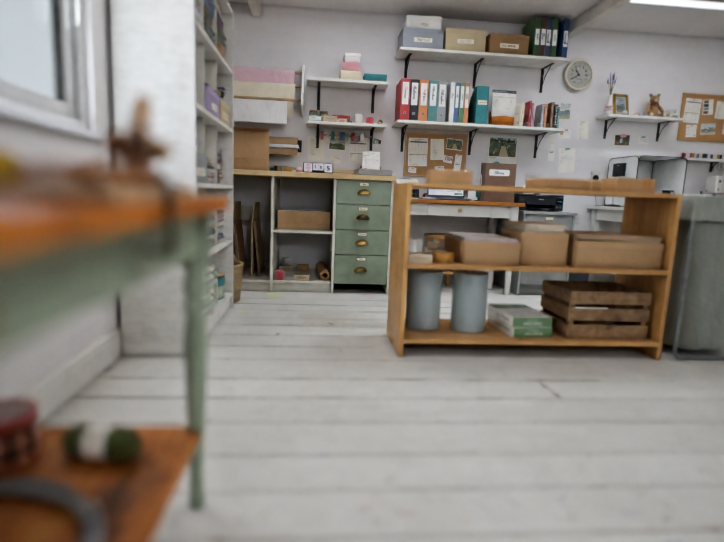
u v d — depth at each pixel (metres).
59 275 0.494
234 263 3.573
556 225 2.427
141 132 0.583
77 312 0.534
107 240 0.606
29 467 0.990
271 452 1.471
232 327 2.783
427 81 3.990
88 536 0.762
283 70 4.090
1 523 0.826
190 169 2.153
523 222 2.505
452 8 3.997
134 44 2.058
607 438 1.645
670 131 4.542
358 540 1.113
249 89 4.020
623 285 2.716
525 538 1.142
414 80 3.983
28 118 1.454
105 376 2.000
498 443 1.581
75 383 1.823
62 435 1.120
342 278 3.828
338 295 3.769
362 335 2.729
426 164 4.380
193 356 1.126
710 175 4.640
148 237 0.687
